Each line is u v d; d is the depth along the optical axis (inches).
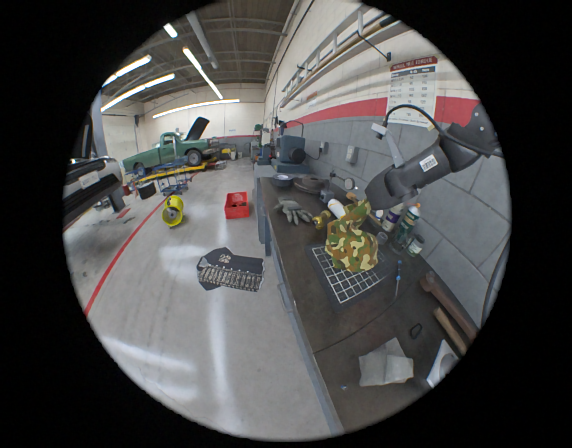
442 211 9.83
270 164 60.41
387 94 13.19
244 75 150.52
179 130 199.88
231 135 261.50
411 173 5.84
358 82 18.24
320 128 42.28
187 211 75.11
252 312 32.41
